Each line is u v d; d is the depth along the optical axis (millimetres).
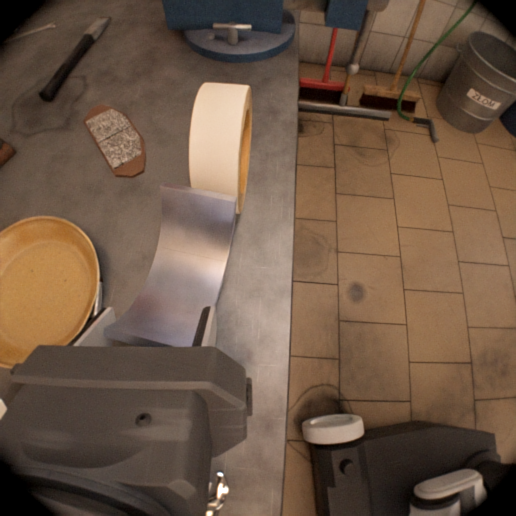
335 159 1422
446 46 1457
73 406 105
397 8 1311
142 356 130
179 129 347
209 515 206
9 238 272
